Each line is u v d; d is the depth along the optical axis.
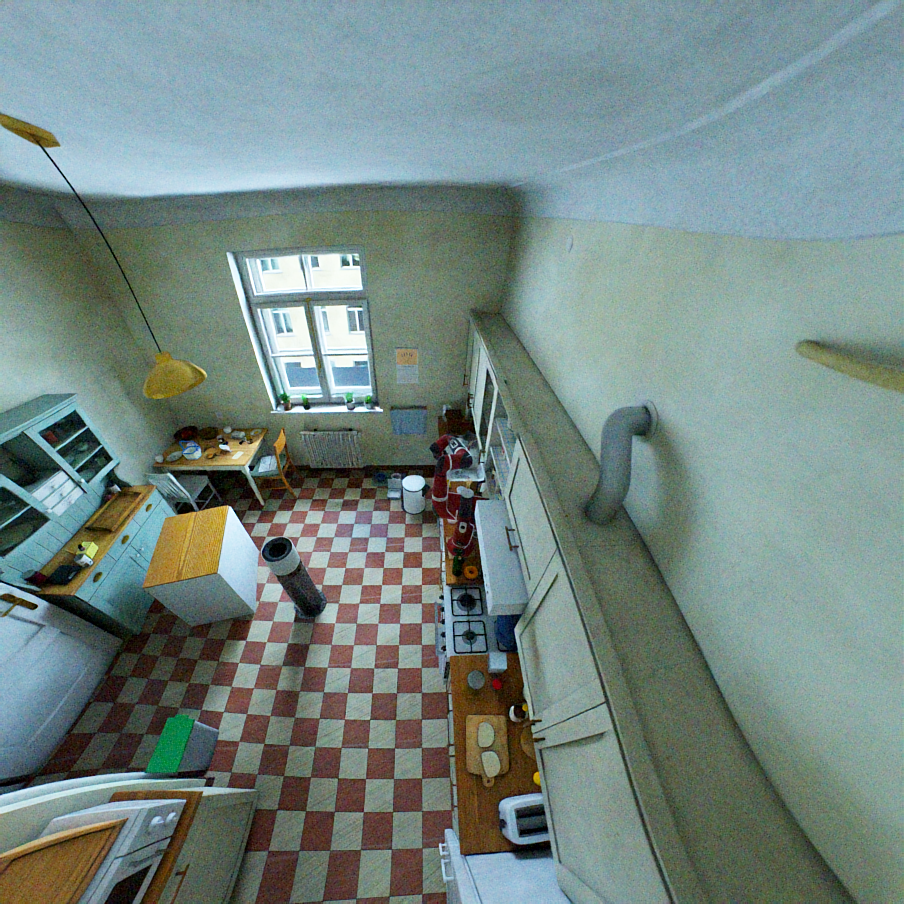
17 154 1.066
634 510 1.075
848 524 0.443
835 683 0.453
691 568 0.804
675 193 0.746
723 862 0.465
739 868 0.462
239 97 0.505
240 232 2.402
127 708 2.127
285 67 0.412
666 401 0.905
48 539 2.137
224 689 2.325
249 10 0.325
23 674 1.790
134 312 2.749
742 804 0.514
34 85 0.568
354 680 2.479
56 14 0.394
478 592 2.237
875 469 0.411
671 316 0.854
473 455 3.313
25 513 1.959
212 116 0.588
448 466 2.050
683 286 0.792
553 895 0.781
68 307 2.252
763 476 0.599
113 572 2.337
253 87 0.470
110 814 1.045
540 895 0.786
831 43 0.355
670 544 0.892
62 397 2.065
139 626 2.579
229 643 2.610
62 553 2.196
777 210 0.517
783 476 0.553
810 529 0.500
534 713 1.151
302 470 4.371
